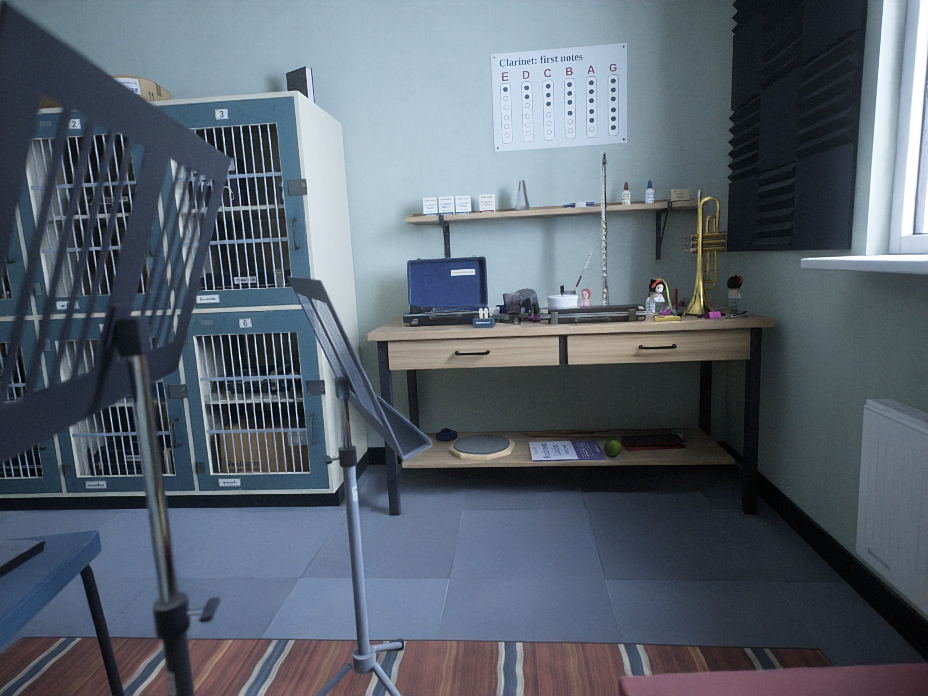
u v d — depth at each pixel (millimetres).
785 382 2085
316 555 2019
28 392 463
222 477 2383
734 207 2430
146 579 1921
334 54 2600
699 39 2458
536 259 2666
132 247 575
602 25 2482
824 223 1749
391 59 2582
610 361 2113
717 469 2618
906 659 1399
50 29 2696
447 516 2270
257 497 2440
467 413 2816
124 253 561
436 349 2164
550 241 2648
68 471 2440
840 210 1653
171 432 2371
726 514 2179
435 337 2137
